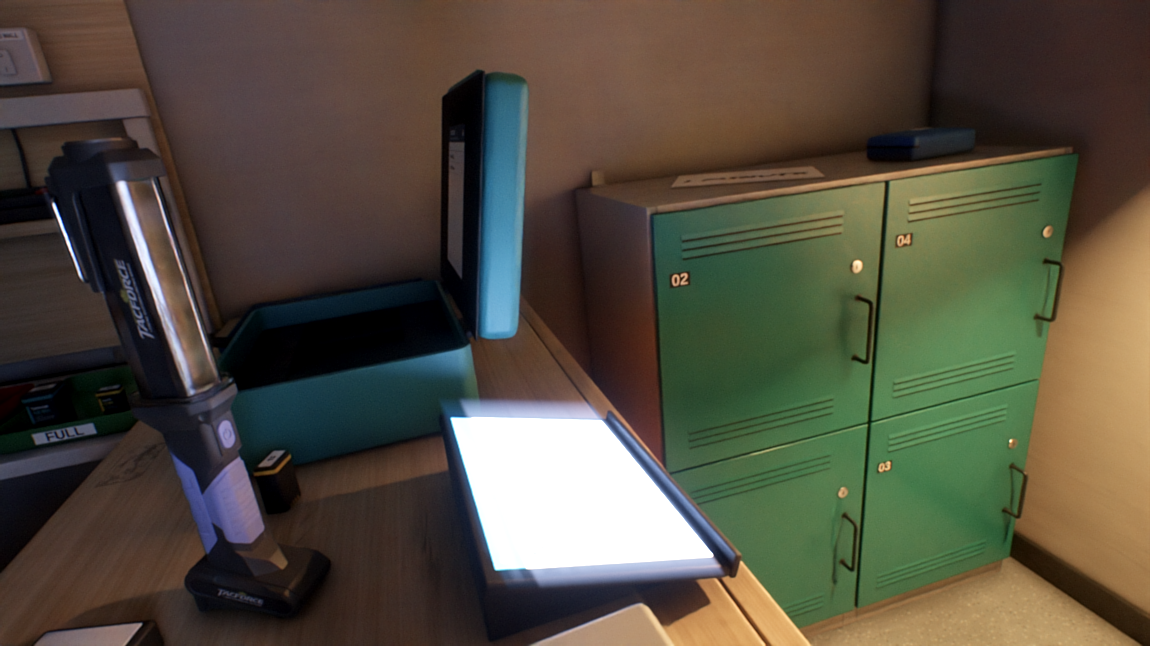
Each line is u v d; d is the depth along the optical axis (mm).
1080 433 1399
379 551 506
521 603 402
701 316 1082
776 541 1298
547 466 515
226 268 1265
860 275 1154
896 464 1332
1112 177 1243
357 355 833
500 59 1295
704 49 1413
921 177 1128
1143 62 1158
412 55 1246
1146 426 1265
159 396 399
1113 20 1192
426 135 1298
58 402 936
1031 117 1378
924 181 1132
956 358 1289
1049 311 1326
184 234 1207
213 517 429
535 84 1330
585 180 1425
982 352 1306
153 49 1123
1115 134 1224
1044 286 1300
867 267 1153
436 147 1311
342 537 529
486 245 643
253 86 1184
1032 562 1566
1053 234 1263
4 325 1174
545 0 1286
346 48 1209
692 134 1466
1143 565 1319
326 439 646
